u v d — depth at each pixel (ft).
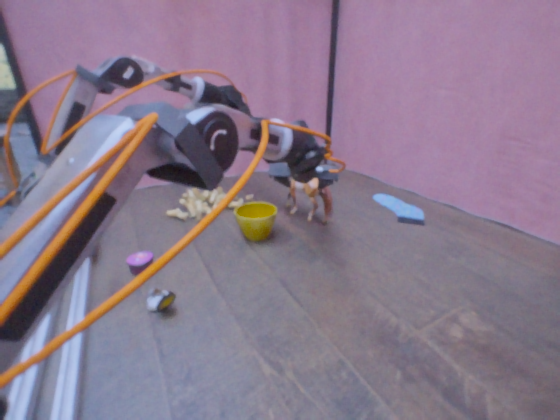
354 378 1.262
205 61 3.415
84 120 1.738
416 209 2.906
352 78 3.883
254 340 1.447
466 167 2.822
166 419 1.112
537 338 1.462
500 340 1.450
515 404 1.165
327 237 2.406
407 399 1.180
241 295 1.752
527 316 1.598
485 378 1.265
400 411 1.138
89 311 1.635
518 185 2.488
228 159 0.971
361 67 3.714
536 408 1.152
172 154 0.833
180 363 1.331
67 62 2.837
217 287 1.821
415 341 1.442
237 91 2.567
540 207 2.365
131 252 2.199
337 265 2.037
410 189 3.429
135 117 0.800
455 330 1.506
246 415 1.124
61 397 1.124
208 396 1.191
